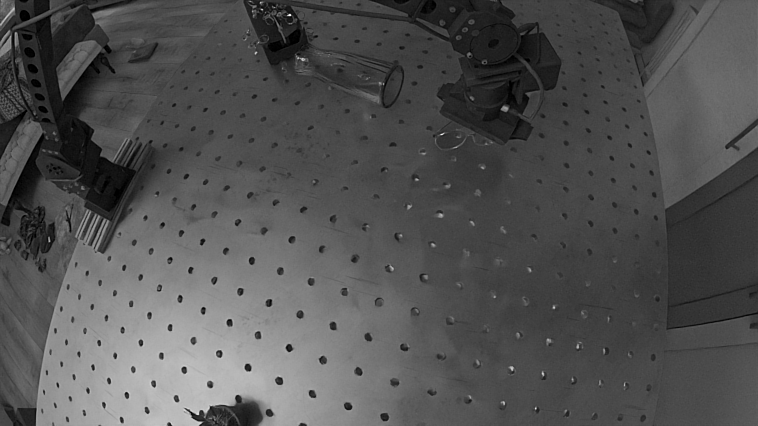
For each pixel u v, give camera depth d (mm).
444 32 649
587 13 715
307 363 396
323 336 411
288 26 558
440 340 408
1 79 945
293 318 420
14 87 1072
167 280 437
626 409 350
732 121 517
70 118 326
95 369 368
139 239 465
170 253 455
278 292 434
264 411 367
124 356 383
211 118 563
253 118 558
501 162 514
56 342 377
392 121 548
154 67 1932
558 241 459
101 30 1879
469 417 365
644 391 358
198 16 2173
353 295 433
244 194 496
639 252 447
